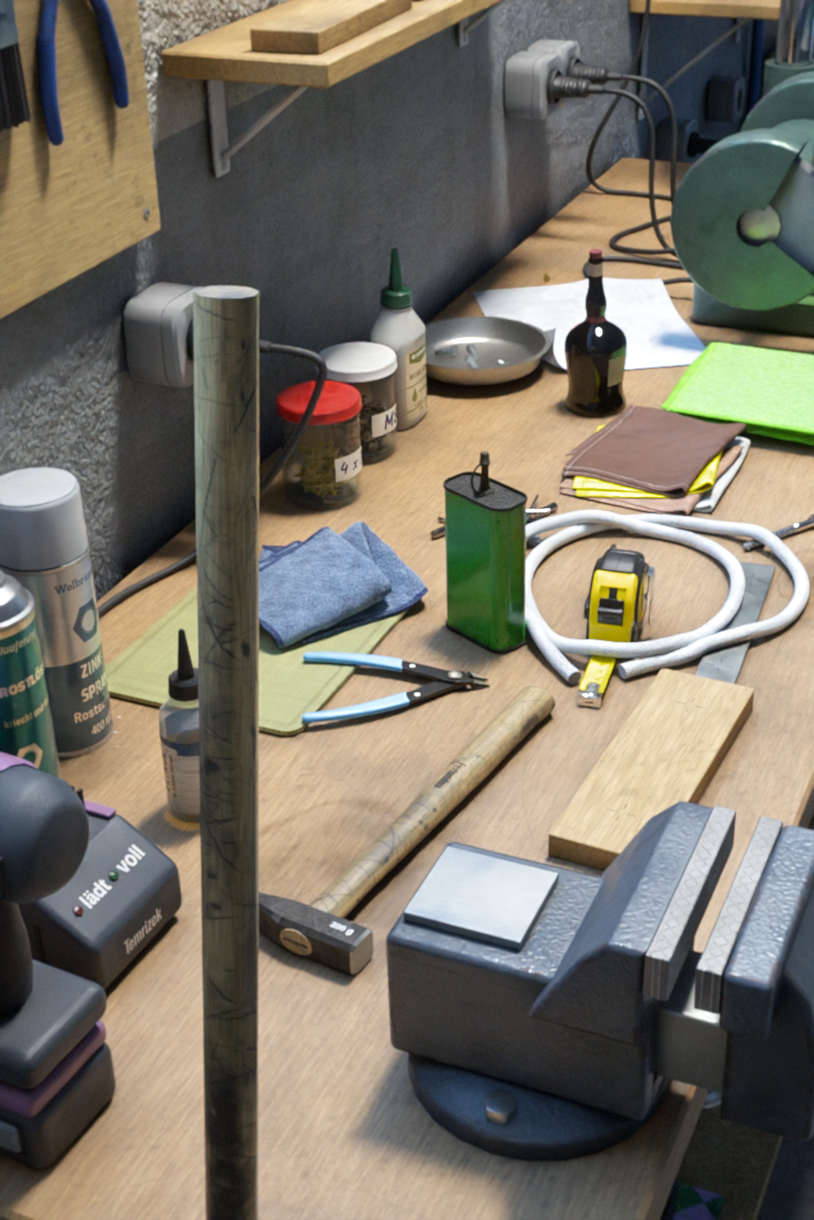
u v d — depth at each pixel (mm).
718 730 1177
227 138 1473
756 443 1633
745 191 1735
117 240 1320
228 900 695
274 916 1012
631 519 1467
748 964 776
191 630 1341
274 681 1272
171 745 1097
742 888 823
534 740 1204
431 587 1402
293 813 1136
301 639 1317
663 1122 892
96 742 1207
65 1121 874
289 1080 925
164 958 1014
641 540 1465
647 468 1549
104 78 1266
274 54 1335
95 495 1395
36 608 1140
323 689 1260
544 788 1153
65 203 1248
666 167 2485
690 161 2759
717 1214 1751
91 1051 886
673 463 1556
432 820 1102
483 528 1263
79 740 1197
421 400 1689
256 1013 727
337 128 1682
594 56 2374
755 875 831
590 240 2195
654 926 801
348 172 1722
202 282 1493
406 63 1804
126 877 1003
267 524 1511
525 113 2077
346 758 1191
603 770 1139
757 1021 775
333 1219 843
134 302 1378
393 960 878
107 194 1296
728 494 1539
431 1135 888
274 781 1169
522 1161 872
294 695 1254
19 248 1207
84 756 1201
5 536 1118
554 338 1791
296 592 1325
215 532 637
